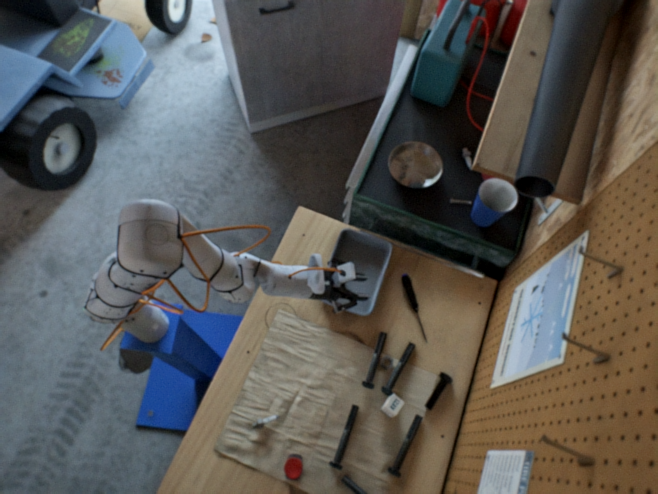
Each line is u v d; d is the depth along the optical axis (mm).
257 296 1239
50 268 2185
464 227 1259
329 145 2505
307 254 1292
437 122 1401
